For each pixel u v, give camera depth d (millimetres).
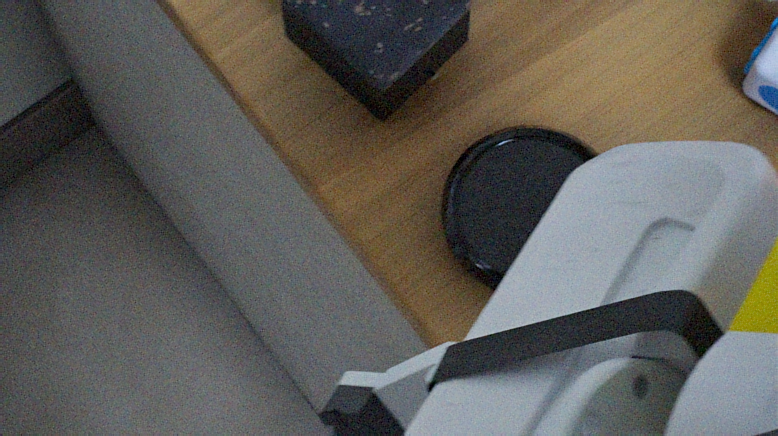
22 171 1537
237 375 1500
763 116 774
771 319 391
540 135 752
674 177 482
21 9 1315
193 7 789
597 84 779
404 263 759
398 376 503
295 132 774
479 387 466
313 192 775
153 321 1512
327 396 1312
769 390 371
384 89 739
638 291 465
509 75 780
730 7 787
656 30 785
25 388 1498
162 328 1510
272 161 820
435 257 759
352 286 852
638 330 431
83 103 1503
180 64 877
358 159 771
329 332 1050
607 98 777
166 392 1496
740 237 447
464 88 779
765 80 744
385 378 506
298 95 778
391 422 511
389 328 835
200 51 797
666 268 465
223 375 1500
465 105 777
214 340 1507
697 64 781
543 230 501
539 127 753
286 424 1489
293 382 1492
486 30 785
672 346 437
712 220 449
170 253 1527
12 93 1420
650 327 429
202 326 1511
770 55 740
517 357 459
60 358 1504
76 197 1540
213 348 1506
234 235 1161
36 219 1536
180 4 790
